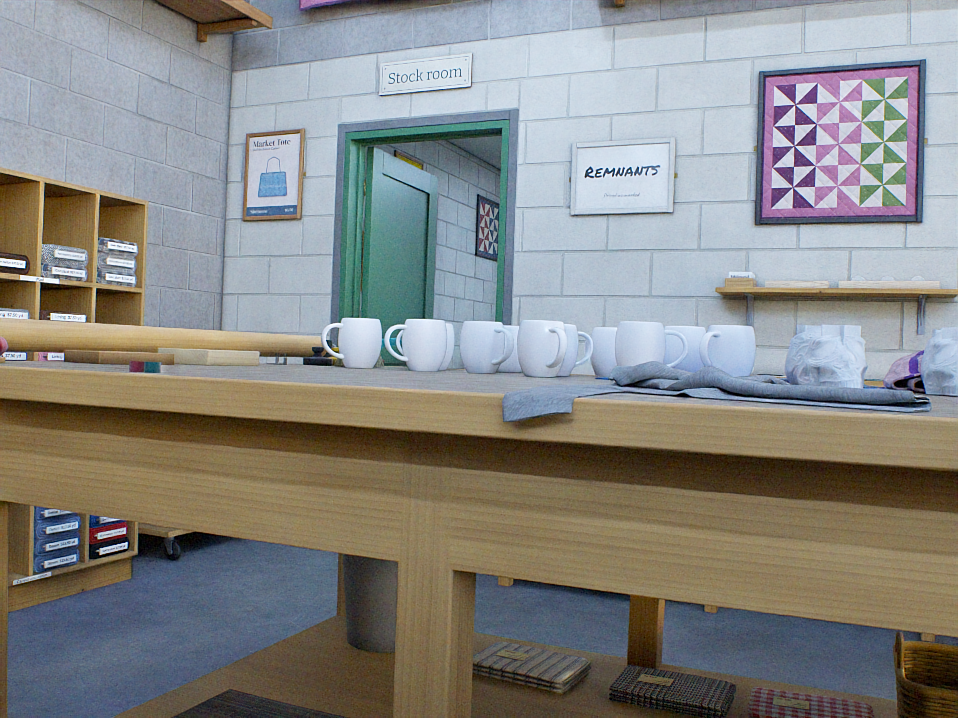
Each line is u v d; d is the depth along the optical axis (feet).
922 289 10.720
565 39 13.211
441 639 3.222
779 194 11.935
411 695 3.271
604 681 6.425
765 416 2.590
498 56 13.650
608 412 2.781
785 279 11.938
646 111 12.716
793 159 11.861
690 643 9.646
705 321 12.367
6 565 4.459
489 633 9.786
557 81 13.262
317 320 14.954
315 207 14.984
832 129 11.660
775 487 2.758
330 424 3.198
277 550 13.428
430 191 17.323
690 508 2.864
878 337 11.461
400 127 14.341
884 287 10.956
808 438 2.541
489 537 3.148
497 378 4.943
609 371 6.434
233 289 15.671
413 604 3.269
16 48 11.666
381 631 6.865
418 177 16.799
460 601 3.282
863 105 11.502
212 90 15.308
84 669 8.141
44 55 12.088
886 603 2.624
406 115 14.289
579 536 3.014
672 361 5.929
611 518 2.970
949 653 5.786
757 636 9.955
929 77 11.212
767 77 11.998
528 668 6.359
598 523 2.988
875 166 11.444
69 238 10.723
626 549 2.948
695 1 12.433
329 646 6.978
